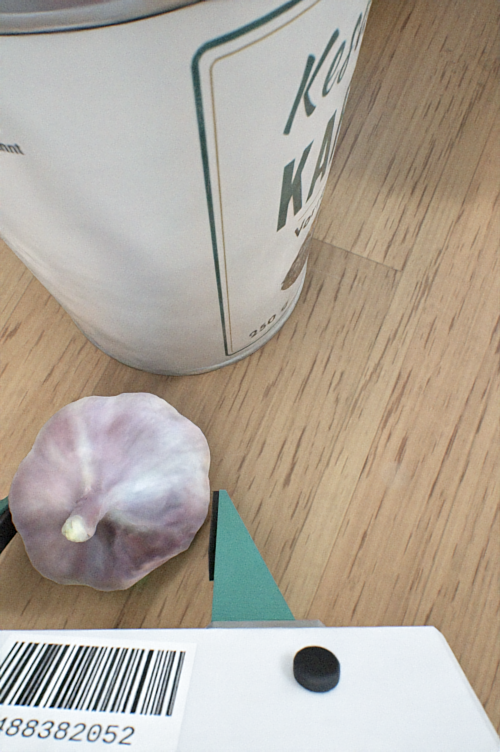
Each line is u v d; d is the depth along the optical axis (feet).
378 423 0.542
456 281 0.584
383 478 0.526
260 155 0.255
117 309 0.390
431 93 0.656
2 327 0.583
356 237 0.603
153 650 0.216
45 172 0.231
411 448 0.534
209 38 0.179
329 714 0.186
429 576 0.500
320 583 0.501
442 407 0.545
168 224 0.277
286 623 0.292
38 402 0.558
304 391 0.554
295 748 0.174
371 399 0.549
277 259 0.388
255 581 0.344
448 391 0.550
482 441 0.534
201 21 0.172
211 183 0.255
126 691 0.196
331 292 0.584
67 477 0.401
